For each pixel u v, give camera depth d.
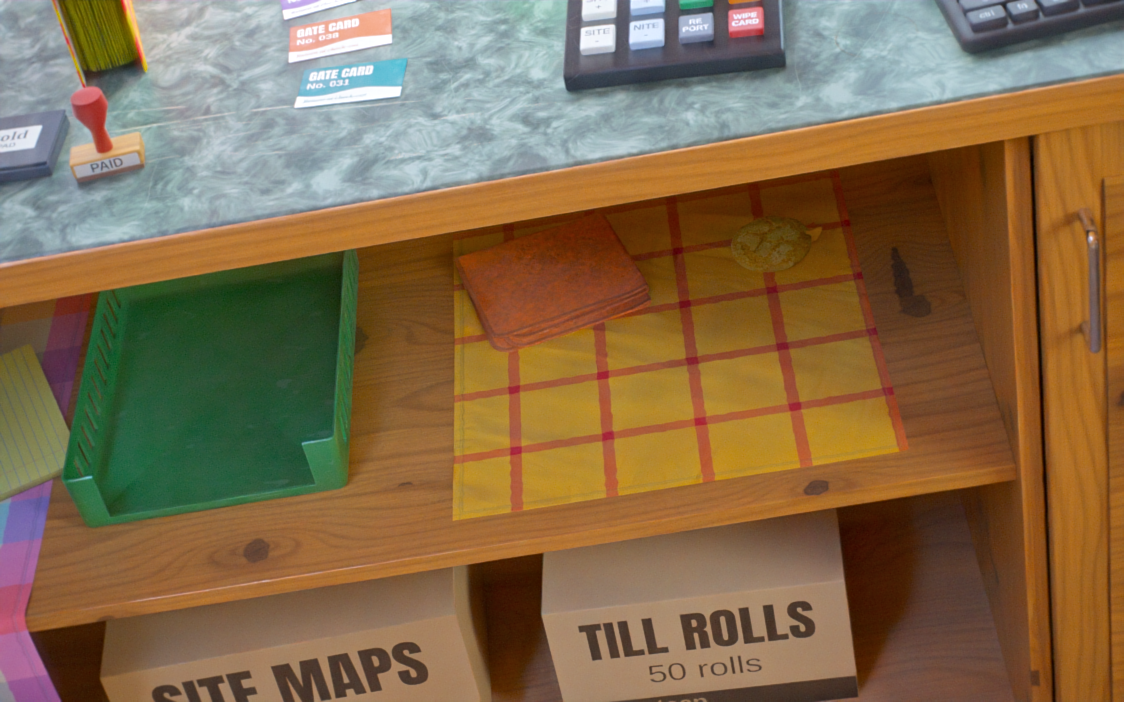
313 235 1.608
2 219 1.659
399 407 2.053
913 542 2.356
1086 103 1.560
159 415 2.102
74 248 1.614
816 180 2.209
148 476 2.035
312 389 2.091
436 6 1.788
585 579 2.162
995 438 1.880
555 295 2.125
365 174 1.618
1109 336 1.712
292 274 2.239
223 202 1.623
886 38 1.634
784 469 1.896
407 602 2.139
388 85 1.705
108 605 1.918
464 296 2.165
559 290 2.130
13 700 1.977
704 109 1.605
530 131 1.623
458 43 1.737
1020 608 1.990
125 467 2.051
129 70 1.797
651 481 1.914
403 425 2.033
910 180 2.182
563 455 1.960
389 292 2.193
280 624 2.146
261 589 1.912
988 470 1.855
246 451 2.038
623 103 1.630
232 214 1.609
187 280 2.244
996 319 1.832
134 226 1.620
